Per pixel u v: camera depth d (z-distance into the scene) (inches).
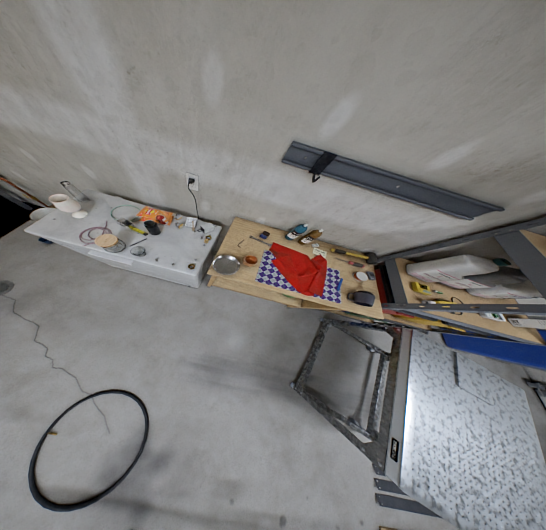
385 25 11.55
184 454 39.43
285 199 30.07
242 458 40.90
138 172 32.76
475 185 20.05
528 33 10.62
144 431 40.15
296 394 50.11
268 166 24.43
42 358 43.54
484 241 28.17
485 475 25.29
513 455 27.44
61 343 45.89
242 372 50.44
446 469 24.77
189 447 40.18
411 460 24.54
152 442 39.46
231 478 38.85
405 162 19.50
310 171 22.84
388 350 63.28
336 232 35.87
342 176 22.93
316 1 11.32
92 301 52.83
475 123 15.05
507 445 28.07
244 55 14.49
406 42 11.98
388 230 31.31
